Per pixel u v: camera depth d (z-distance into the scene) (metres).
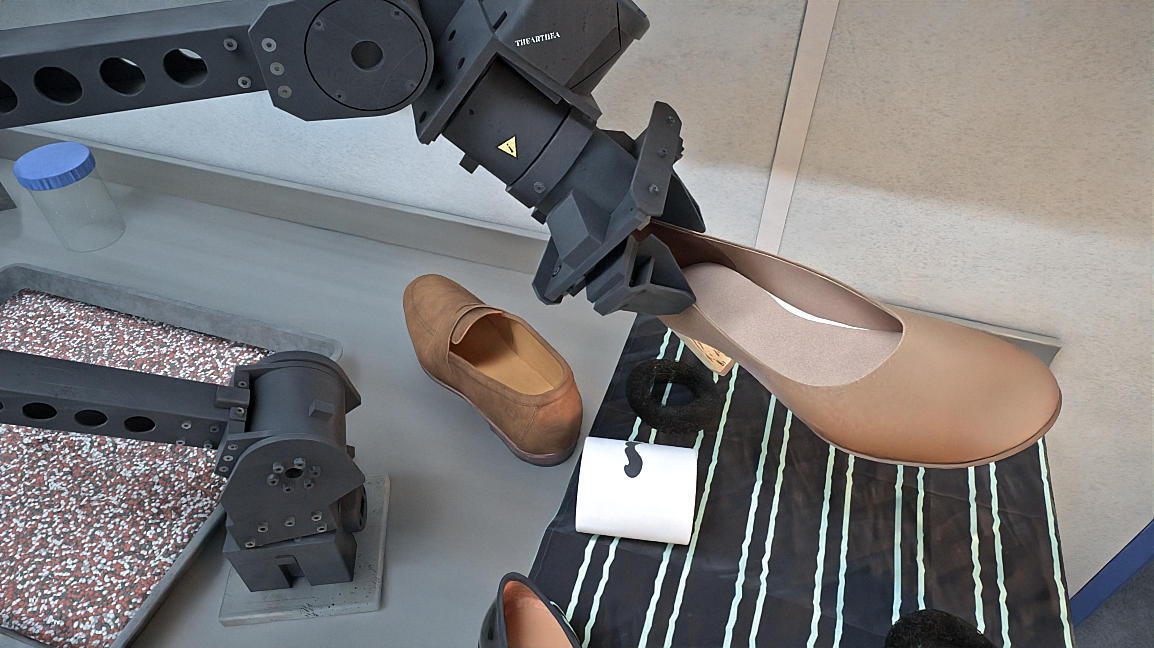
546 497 0.675
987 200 0.666
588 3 0.339
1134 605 1.429
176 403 0.477
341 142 0.881
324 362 0.542
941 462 0.323
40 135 1.043
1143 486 0.827
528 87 0.379
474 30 0.359
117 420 0.463
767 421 0.734
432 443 0.720
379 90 0.343
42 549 0.629
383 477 0.676
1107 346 0.725
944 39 0.589
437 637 0.584
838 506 0.664
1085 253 0.669
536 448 0.673
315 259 0.929
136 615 0.558
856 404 0.353
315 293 0.882
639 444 0.625
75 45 0.314
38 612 0.589
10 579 0.607
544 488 0.682
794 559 0.627
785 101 0.667
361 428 0.735
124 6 0.851
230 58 0.332
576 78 0.366
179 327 0.822
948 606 0.596
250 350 0.796
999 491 0.673
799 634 0.579
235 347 0.798
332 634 0.586
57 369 0.452
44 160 0.887
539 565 0.626
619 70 0.700
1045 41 0.567
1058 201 0.645
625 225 0.363
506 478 0.690
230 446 0.478
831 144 0.679
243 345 0.801
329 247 0.946
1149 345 0.709
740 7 0.625
